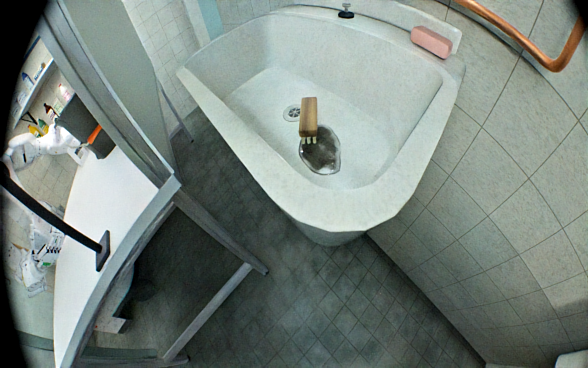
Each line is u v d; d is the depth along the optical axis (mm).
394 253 830
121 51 193
